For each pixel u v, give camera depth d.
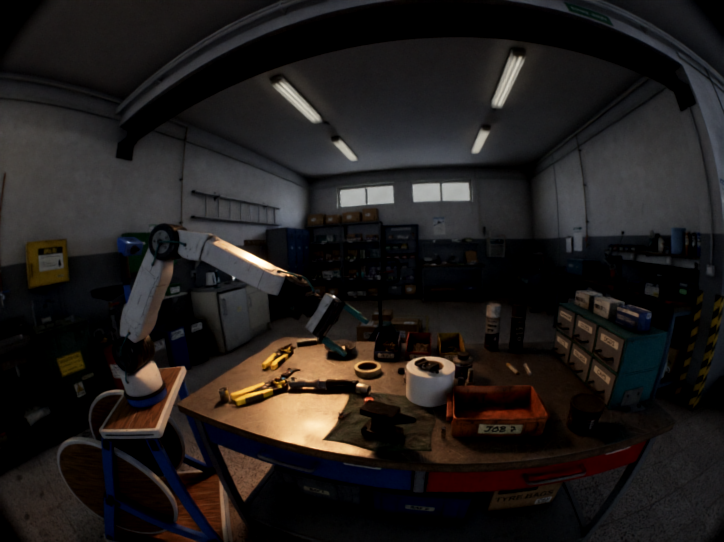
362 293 6.708
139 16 0.725
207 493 0.893
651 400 0.455
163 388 0.713
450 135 4.141
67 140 1.145
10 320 0.720
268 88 2.458
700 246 0.996
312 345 1.290
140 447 0.687
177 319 2.883
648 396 0.466
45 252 1.072
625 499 0.602
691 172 1.002
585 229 3.390
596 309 0.725
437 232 6.433
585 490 0.815
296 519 0.796
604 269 2.910
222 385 0.847
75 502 0.453
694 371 0.928
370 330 3.146
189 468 1.170
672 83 0.649
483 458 0.480
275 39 1.322
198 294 3.148
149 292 0.627
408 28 1.158
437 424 0.635
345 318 4.956
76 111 1.119
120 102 1.613
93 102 1.286
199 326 2.834
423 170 6.279
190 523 0.675
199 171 3.205
